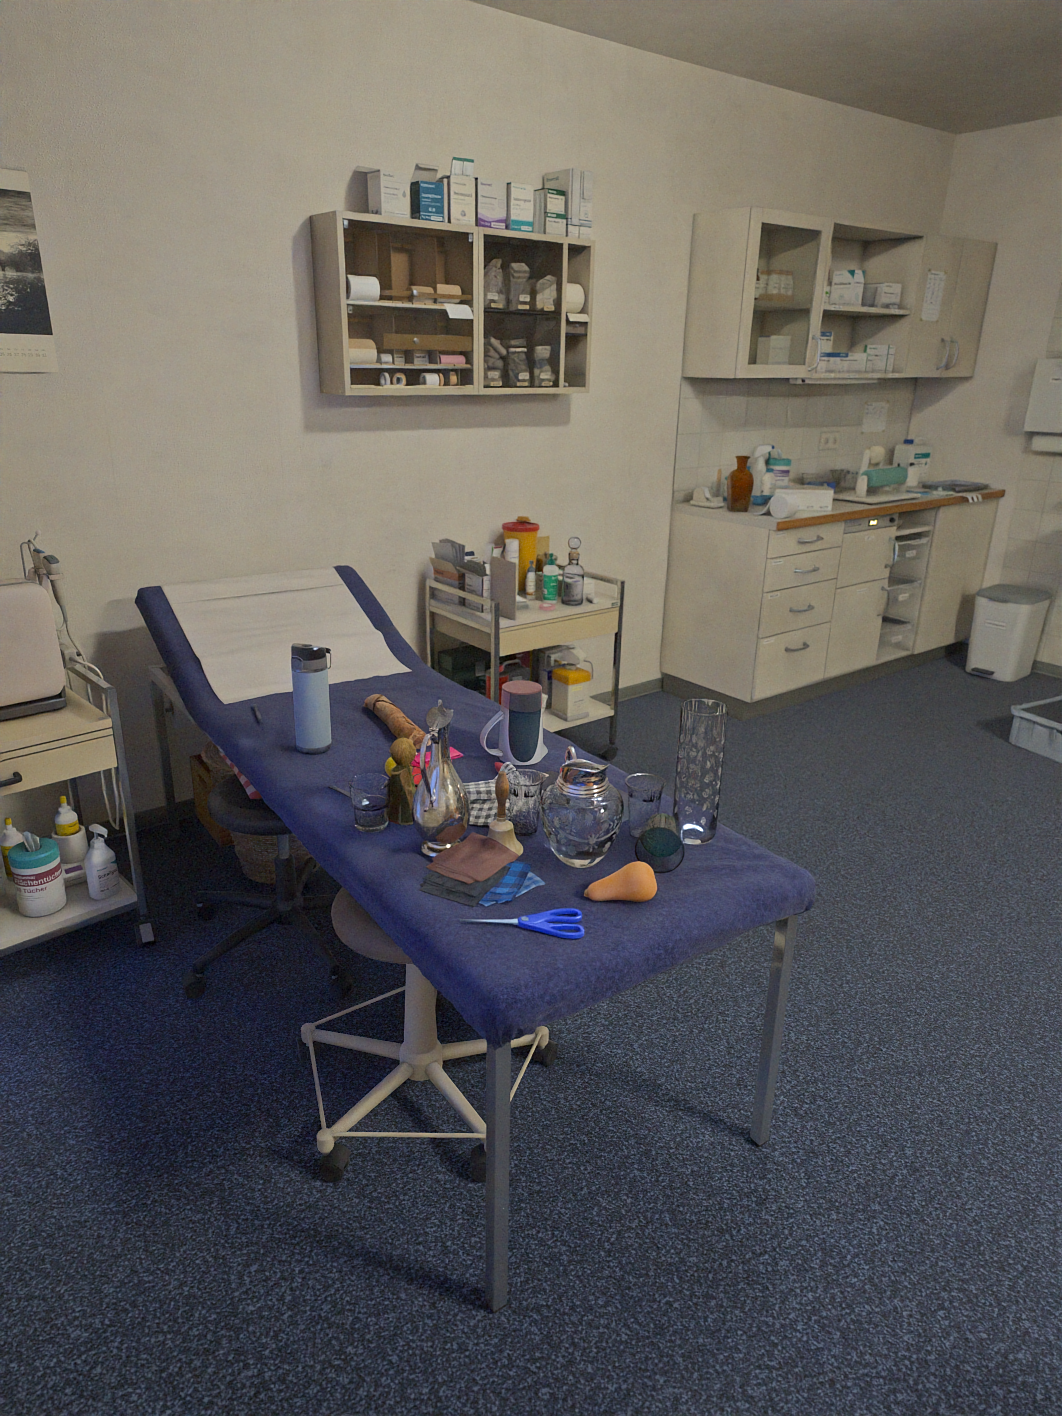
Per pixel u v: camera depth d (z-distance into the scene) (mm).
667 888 1661
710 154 3867
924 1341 1584
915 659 5028
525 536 3608
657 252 3843
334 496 3279
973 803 3496
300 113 2861
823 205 4356
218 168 2766
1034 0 3029
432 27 3031
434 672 2768
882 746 3996
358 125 2975
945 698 4581
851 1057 2211
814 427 4767
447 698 2543
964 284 4663
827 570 4214
